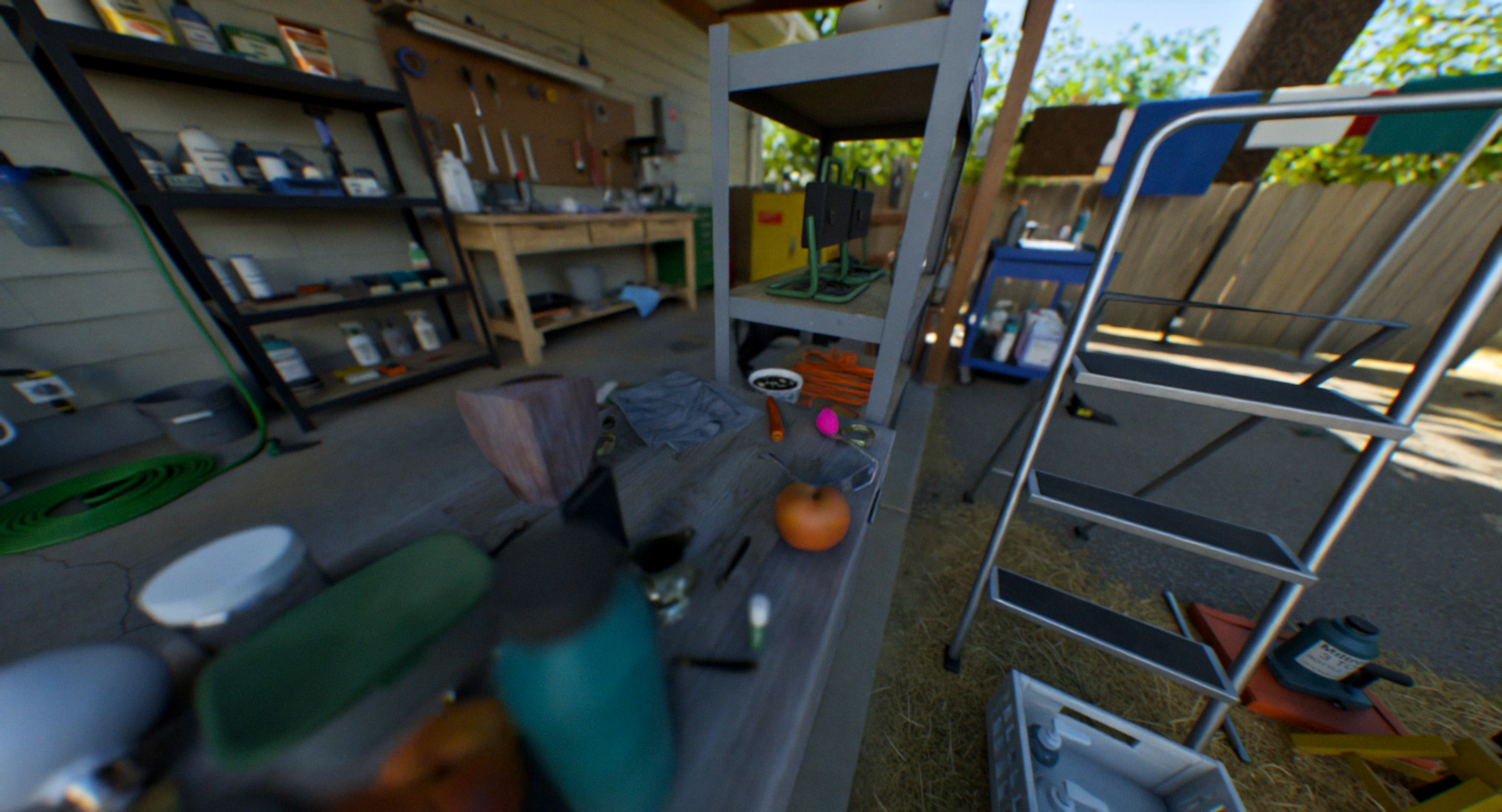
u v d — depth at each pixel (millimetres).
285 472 1431
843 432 676
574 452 489
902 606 1012
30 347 1335
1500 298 2360
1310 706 786
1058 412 1994
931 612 992
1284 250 2698
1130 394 2212
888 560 1130
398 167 2055
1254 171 2850
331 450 1561
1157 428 1869
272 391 1770
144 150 1350
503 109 2368
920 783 694
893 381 691
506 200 1971
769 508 506
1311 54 2461
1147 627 724
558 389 438
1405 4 3191
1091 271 664
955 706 804
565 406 454
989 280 1954
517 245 2120
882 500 1361
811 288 753
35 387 1282
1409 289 2510
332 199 1564
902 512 1315
